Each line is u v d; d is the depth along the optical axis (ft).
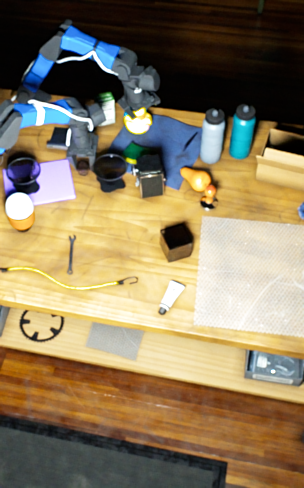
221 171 7.894
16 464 8.763
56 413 9.155
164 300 6.812
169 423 8.999
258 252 7.205
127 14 14.206
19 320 9.166
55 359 9.625
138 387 9.318
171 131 8.308
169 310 6.843
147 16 14.134
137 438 8.901
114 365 8.716
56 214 7.637
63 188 7.817
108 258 7.251
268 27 13.735
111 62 7.359
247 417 8.996
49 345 8.928
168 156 8.068
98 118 7.533
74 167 7.917
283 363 8.607
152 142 8.215
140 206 7.647
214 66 13.119
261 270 7.070
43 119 7.125
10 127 6.870
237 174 7.856
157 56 13.372
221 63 13.160
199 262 7.166
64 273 7.165
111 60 7.337
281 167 7.363
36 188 7.746
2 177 8.002
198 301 6.888
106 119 7.587
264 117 12.245
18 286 7.097
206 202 7.546
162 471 8.619
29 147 8.268
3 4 14.618
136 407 9.151
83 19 14.178
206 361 8.687
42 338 8.994
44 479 8.634
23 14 14.377
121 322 6.824
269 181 7.733
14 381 9.457
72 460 8.755
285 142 7.955
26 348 8.918
